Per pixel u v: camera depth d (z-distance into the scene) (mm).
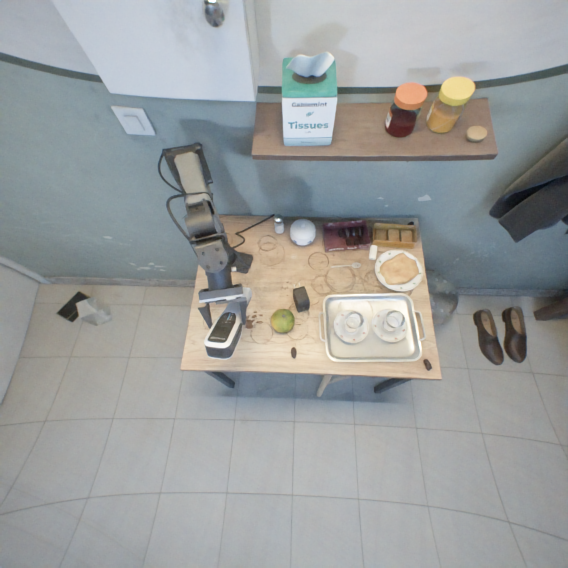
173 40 622
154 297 1965
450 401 1719
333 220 1287
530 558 1513
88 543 1534
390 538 1509
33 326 1906
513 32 743
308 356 1077
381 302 1147
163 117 919
